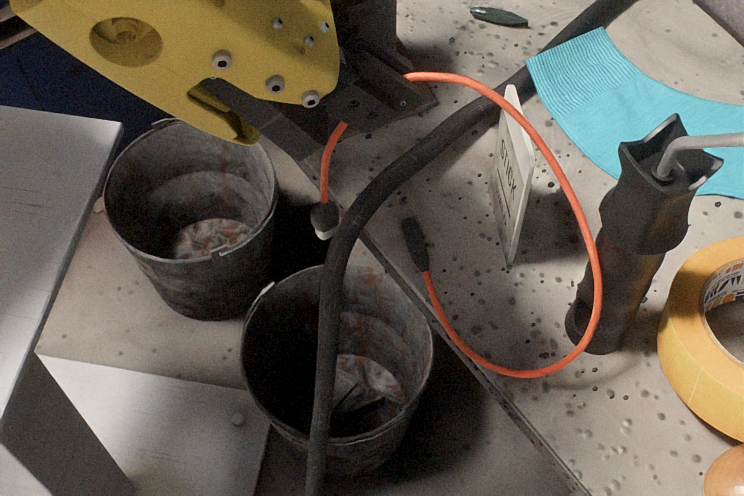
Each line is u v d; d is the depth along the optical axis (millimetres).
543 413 457
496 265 501
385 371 1454
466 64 577
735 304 486
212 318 1499
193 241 1587
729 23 264
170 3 265
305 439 1170
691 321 436
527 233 511
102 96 1474
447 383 1446
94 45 276
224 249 1297
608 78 565
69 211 755
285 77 297
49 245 738
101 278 1557
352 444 1163
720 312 484
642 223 373
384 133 550
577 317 468
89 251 1585
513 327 482
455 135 528
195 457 1379
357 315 1379
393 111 382
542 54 557
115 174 1391
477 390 1439
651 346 474
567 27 575
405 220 508
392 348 1395
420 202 524
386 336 1386
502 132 471
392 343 1385
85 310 1526
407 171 509
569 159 537
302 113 325
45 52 1345
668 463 442
